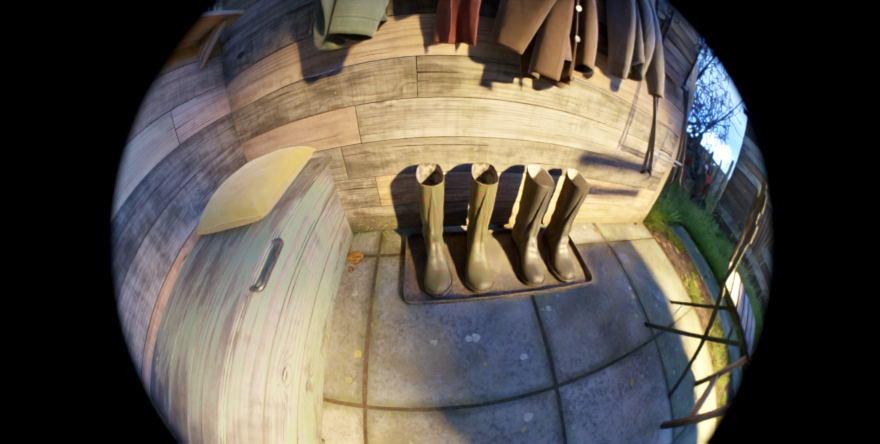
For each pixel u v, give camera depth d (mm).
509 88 519
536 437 380
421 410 471
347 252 828
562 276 752
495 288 762
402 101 543
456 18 336
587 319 645
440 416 457
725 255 722
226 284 252
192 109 193
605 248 897
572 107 545
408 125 606
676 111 404
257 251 313
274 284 359
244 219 316
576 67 383
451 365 572
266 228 361
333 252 693
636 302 659
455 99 550
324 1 157
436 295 720
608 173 751
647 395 357
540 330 639
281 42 286
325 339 551
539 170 688
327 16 195
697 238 911
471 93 536
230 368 162
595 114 550
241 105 395
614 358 514
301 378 373
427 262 769
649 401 334
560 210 747
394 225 928
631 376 442
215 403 99
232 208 304
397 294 749
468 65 465
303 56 358
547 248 864
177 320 159
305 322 461
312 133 570
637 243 921
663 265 788
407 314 694
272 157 421
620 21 172
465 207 881
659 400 313
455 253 881
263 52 283
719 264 601
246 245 324
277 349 321
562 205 730
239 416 136
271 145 559
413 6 304
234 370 179
